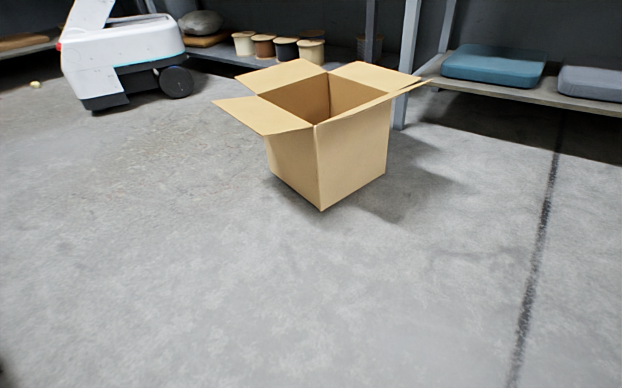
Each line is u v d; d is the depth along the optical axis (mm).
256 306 718
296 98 1059
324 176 885
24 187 1154
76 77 1482
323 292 737
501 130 1290
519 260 778
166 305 733
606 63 1078
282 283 763
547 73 1180
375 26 1232
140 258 851
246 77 1035
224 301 733
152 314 716
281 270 794
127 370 622
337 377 591
